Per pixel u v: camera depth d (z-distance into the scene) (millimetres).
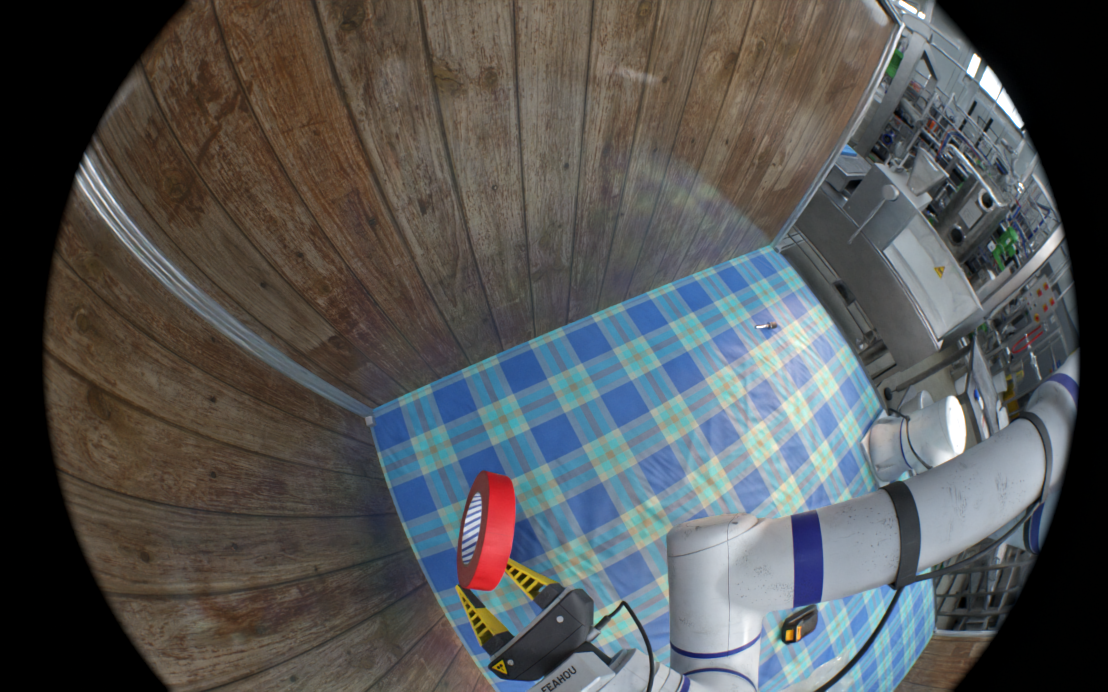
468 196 325
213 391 202
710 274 815
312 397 427
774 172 523
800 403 662
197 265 172
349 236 284
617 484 588
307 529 272
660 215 518
